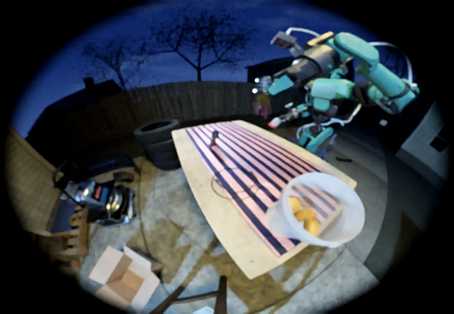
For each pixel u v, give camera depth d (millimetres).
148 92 2258
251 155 594
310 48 91
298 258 499
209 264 519
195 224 863
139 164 1611
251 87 3528
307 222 190
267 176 460
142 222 805
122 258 340
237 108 4079
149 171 1474
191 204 1058
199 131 897
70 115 1296
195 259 553
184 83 2547
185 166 519
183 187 1253
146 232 718
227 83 3077
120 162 1443
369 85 161
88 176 1196
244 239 241
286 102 4885
